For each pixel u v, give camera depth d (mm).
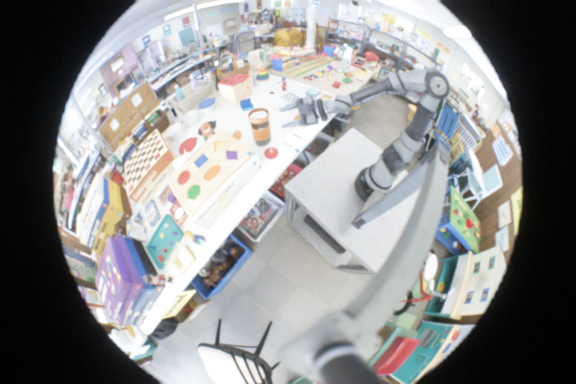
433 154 145
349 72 1076
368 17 2215
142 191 464
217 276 852
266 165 597
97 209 252
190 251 423
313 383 368
